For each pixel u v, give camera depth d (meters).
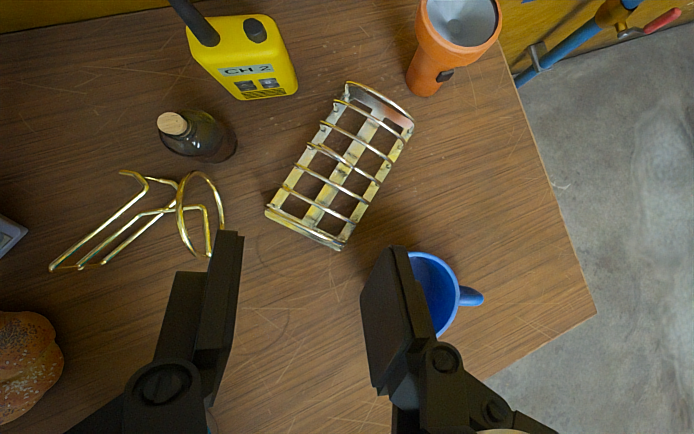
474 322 0.454
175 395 0.082
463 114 0.464
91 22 0.350
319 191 0.405
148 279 0.353
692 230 1.610
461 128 0.462
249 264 0.380
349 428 0.402
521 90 1.379
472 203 0.461
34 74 0.334
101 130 0.348
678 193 1.596
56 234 0.333
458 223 0.454
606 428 1.418
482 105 0.473
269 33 0.295
